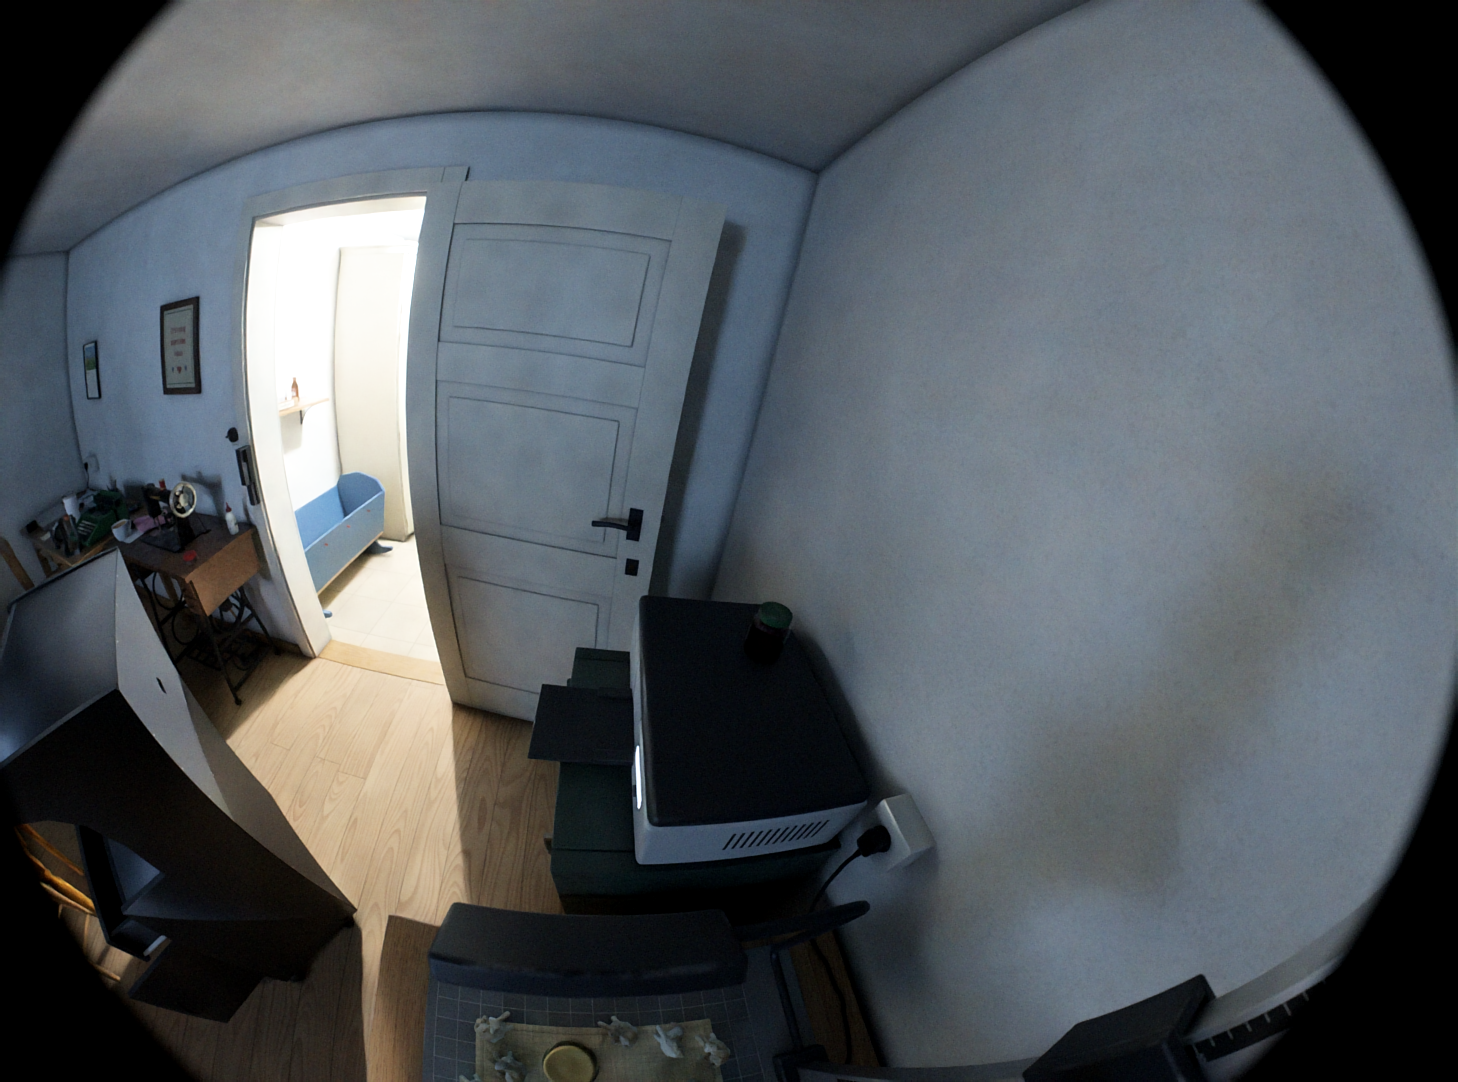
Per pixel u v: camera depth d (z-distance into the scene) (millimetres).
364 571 2006
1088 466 267
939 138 416
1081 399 273
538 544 1154
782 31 358
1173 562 183
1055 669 276
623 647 1346
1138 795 162
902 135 508
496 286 825
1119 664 216
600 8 315
